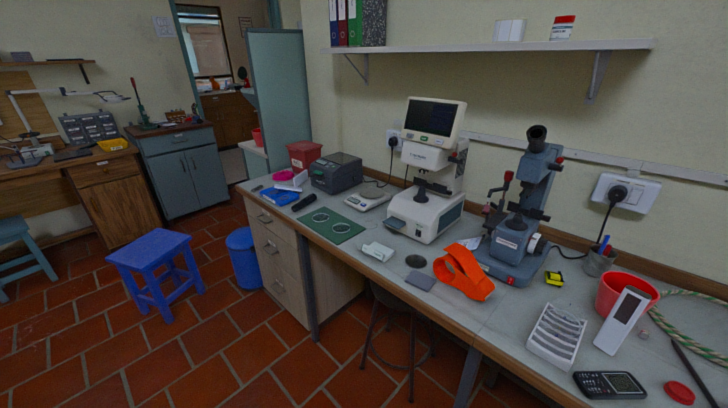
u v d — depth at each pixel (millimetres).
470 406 1282
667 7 666
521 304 771
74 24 2121
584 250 949
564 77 841
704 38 645
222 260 2219
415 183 1101
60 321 1741
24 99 2062
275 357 1506
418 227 999
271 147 1612
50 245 2429
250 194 1403
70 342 1612
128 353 1544
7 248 2256
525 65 898
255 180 1555
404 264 924
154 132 2310
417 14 1082
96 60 2262
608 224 889
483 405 1284
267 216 1404
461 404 864
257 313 1762
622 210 853
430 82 1139
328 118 1586
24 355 1547
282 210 1255
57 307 1838
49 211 2334
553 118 894
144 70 2487
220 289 1947
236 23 6904
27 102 2076
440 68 1091
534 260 864
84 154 1975
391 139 1288
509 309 757
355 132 1537
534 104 917
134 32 2363
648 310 737
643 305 563
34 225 2321
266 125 1547
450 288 828
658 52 699
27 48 2006
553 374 606
